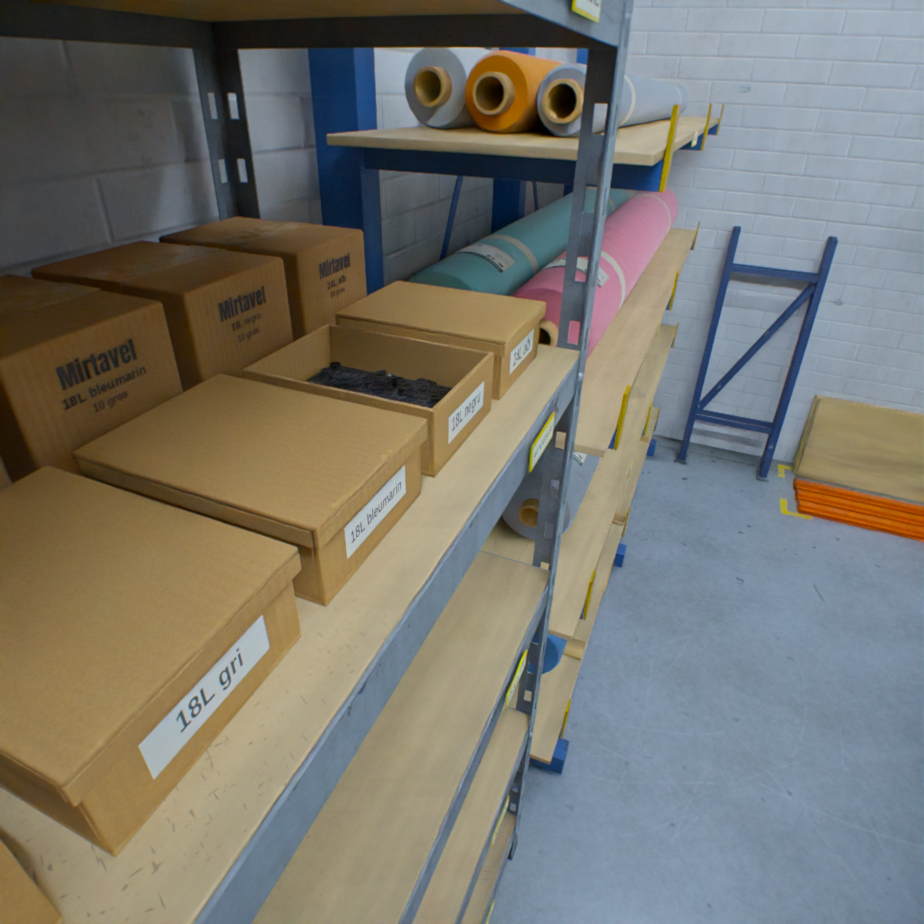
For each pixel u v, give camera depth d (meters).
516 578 0.892
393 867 0.554
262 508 0.335
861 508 2.423
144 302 0.465
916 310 2.294
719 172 2.333
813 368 2.542
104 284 0.517
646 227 1.617
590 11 0.408
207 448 0.388
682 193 2.418
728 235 2.427
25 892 0.200
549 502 0.852
